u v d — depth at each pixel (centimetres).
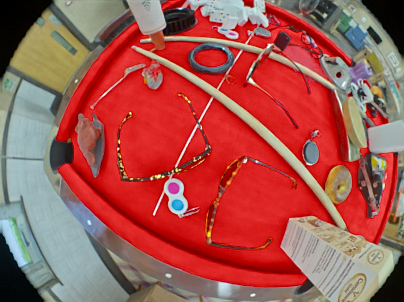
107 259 82.5
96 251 76.1
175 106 21.7
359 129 15.2
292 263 19.2
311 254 11.2
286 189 20.6
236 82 22.0
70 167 17.8
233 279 15.7
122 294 63.9
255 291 15.4
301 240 14.7
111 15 83.0
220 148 21.2
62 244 42.4
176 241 20.1
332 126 21.4
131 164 21.1
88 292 31.2
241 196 20.6
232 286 15.6
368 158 19.0
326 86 21.5
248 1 22.2
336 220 18.2
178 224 20.4
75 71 108.0
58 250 34.4
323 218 20.0
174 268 16.1
